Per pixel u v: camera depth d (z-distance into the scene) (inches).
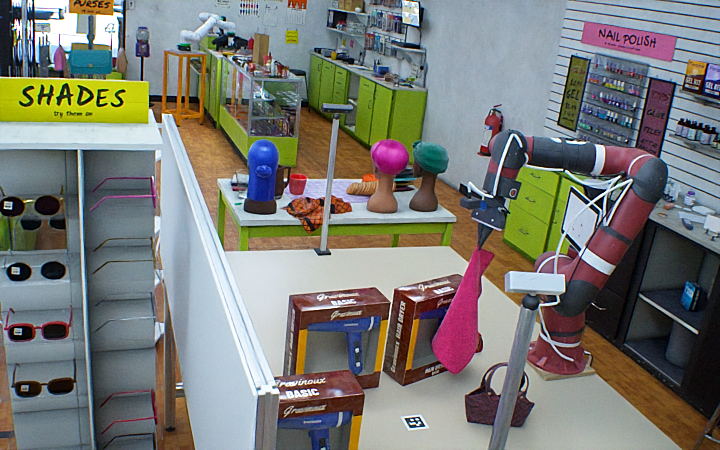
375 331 76.94
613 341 164.89
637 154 72.64
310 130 360.79
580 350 83.94
